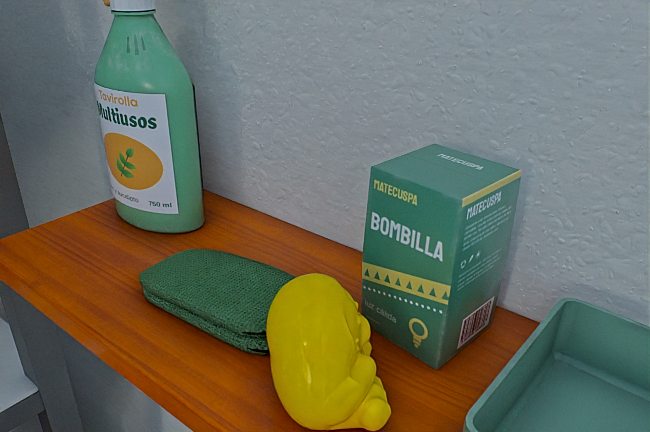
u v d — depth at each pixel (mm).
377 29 363
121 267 411
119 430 979
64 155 725
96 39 579
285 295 271
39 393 607
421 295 305
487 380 310
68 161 724
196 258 388
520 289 364
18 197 522
